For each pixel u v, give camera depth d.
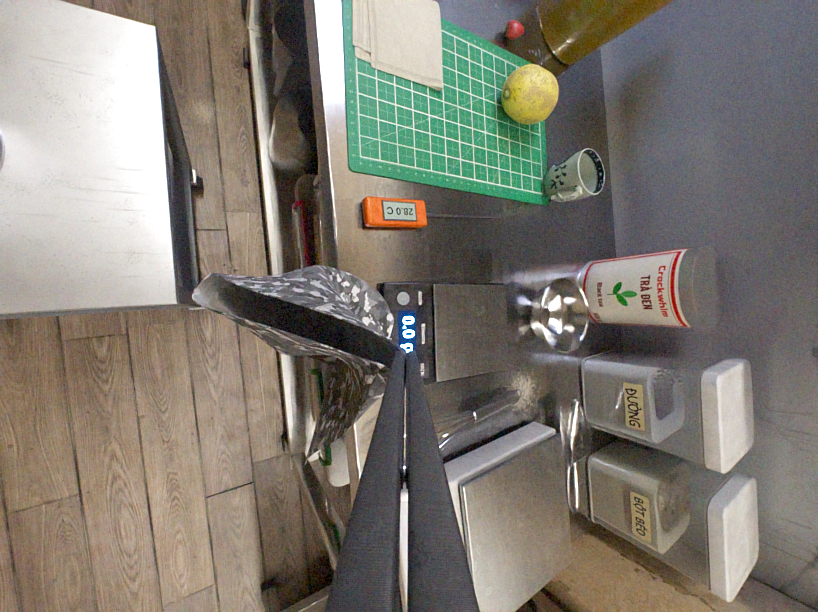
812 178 0.444
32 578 0.772
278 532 1.060
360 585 0.096
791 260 0.469
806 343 0.463
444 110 0.442
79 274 0.389
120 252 0.409
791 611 0.477
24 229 0.365
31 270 0.368
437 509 0.114
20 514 0.765
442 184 0.438
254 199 1.042
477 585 0.386
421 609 0.091
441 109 0.440
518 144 0.517
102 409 0.846
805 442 0.472
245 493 1.013
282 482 1.069
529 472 0.435
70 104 0.387
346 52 0.372
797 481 0.482
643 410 0.501
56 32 0.381
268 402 1.053
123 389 0.869
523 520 0.428
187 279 0.767
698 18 0.531
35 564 0.776
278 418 1.067
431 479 0.123
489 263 0.483
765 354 0.501
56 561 0.795
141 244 0.420
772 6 0.459
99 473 0.840
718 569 0.433
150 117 0.426
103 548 0.840
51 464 0.794
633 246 0.652
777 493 0.502
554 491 0.462
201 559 0.950
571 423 0.555
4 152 0.357
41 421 0.788
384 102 0.396
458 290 0.414
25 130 0.367
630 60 0.624
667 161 0.589
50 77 0.378
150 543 0.890
